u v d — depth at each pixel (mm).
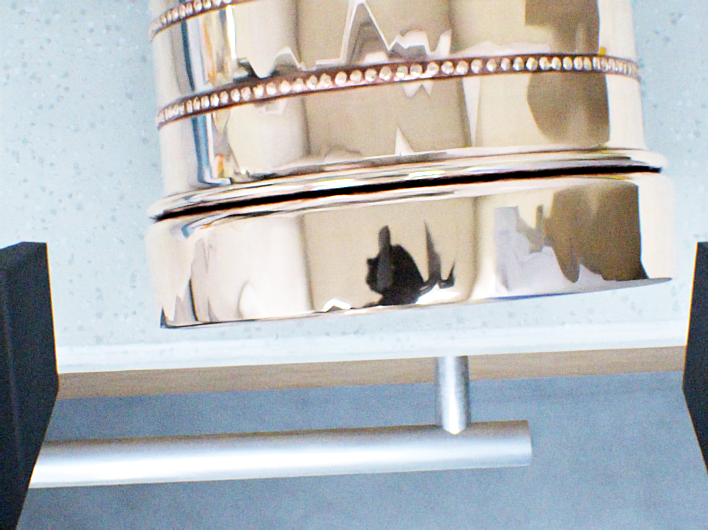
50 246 316
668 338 320
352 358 338
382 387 1213
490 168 229
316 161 234
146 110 320
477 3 233
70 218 317
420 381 1079
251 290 235
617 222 239
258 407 1209
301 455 421
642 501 1207
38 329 96
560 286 232
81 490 1201
